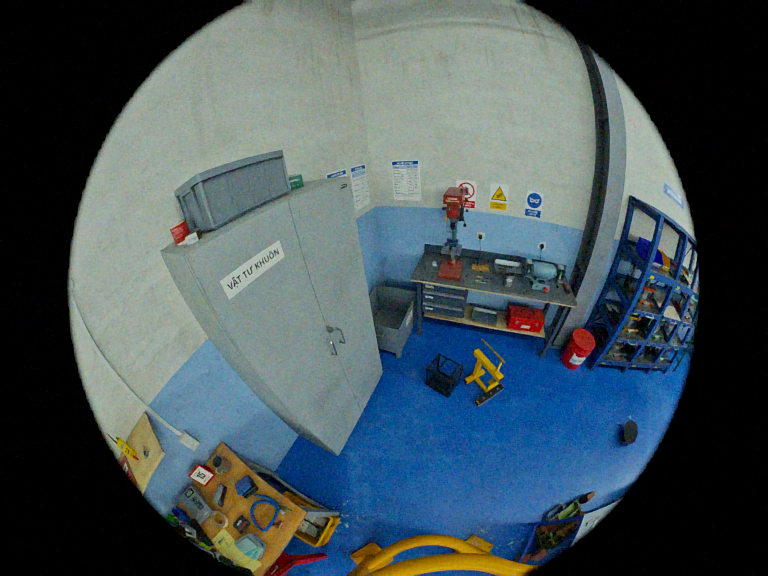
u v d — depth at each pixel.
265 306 0.742
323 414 1.187
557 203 1.550
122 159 0.289
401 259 2.651
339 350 1.278
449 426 1.613
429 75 1.351
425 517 1.008
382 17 1.011
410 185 2.085
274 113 0.955
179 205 0.595
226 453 0.847
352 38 1.221
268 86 0.828
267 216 0.683
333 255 1.091
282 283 0.808
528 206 1.704
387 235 2.538
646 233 1.086
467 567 0.252
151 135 0.383
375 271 2.650
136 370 0.490
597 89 0.655
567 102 0.960
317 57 1.024
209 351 0.895
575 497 0.709
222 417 0.945
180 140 0.536
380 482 1.285
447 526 0.915
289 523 0.577
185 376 0.750
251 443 1.138
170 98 0.366
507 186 1.697
